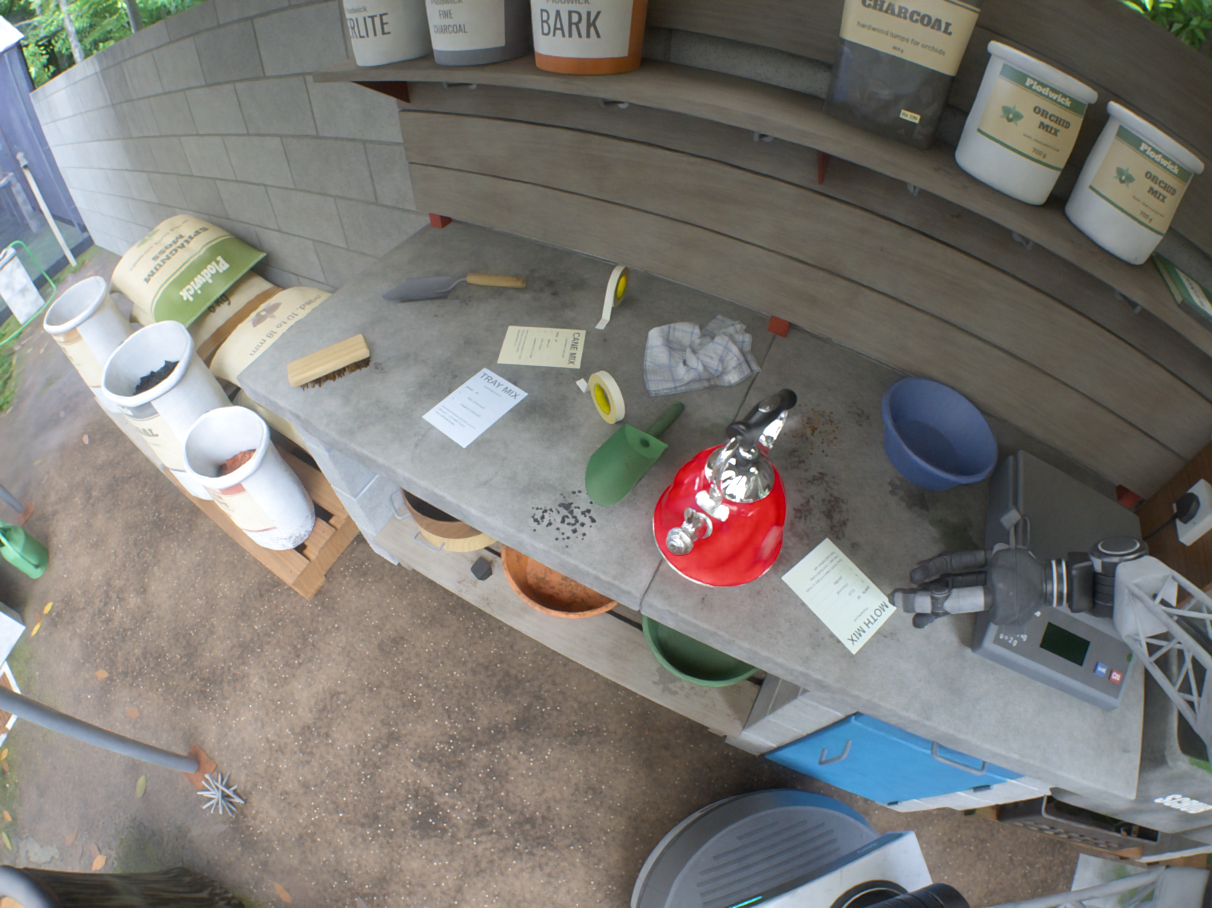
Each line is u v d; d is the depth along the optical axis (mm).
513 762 1263
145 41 1118
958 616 691
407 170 1192
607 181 923
